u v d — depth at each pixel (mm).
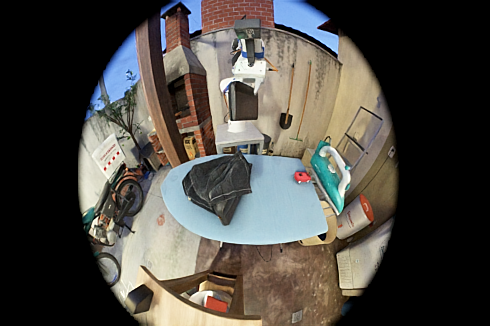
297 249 727
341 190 179
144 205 1071
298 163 372
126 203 663
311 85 818
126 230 651
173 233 872
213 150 1721
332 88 667
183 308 76
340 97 634
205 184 259
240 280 479
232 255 773
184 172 358
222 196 161
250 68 184
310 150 1354
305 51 478
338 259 402
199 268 653
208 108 1285
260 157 403
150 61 105
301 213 222
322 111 1026
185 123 1039
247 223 222
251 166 334
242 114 210
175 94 1072
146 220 901
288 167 355
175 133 406
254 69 182
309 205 234
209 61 810
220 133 696
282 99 1125
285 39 455
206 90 1089
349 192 706
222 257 756
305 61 594
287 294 422
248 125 804
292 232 192
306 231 185
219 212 159
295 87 938
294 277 529
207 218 232
